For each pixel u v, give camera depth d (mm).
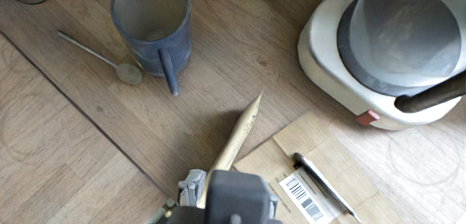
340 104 343
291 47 353
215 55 356
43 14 372
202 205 281
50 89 359
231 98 349
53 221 340
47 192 345
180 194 177
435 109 294
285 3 360
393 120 298
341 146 333
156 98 353
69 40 361
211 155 342
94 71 360
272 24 358
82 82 359
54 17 370
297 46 341
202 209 120
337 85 309
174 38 265
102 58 351
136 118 351
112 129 350
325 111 343
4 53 367
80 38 366
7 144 353
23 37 369
